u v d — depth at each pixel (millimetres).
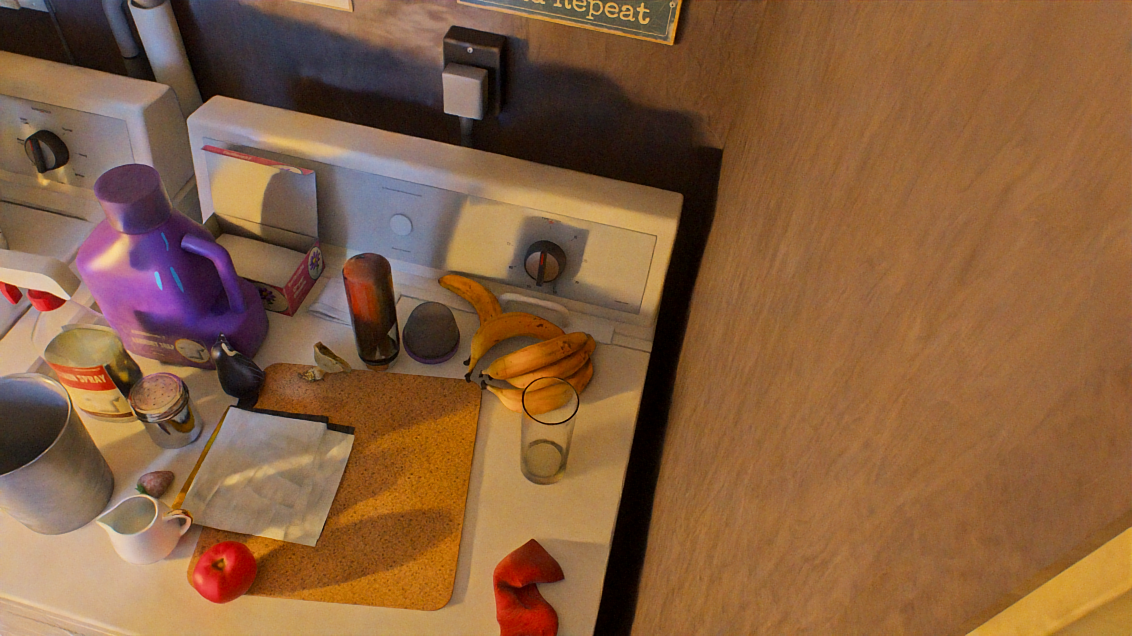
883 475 215
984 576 144
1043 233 157
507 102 1215
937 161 229
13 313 1047
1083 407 125
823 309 328
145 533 801
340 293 1110
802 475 300
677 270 1408
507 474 956
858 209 308
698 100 1135
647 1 1025
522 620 834
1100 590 115
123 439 942
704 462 587
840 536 239
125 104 1094
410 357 1059
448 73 1101
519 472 959
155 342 978
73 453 795
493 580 848
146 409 873
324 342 1063
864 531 219
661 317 1515
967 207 199
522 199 1048
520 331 1050
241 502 885
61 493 804
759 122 753
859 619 200
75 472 808
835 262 325
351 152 1065
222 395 995
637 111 1173
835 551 240
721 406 565
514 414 1013
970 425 170
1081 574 120
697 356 836
